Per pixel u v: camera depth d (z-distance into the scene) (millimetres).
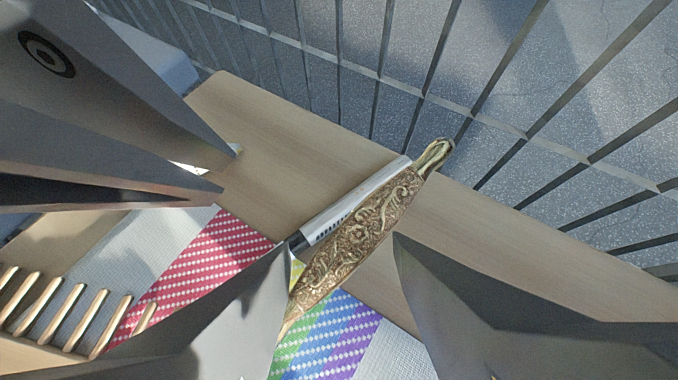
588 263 168
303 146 217
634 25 141
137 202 55
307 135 222
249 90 249
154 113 52
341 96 320
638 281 162
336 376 142
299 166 208
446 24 192
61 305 163
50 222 192
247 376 63
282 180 203
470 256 172
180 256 175
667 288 160
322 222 169
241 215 190
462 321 50
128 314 160
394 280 167
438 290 59
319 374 143
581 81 173
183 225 185
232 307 58
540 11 157
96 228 189
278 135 223
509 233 178
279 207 192
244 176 205
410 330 154
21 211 51
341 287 166
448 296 55
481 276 57
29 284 166
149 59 274
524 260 170
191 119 57
